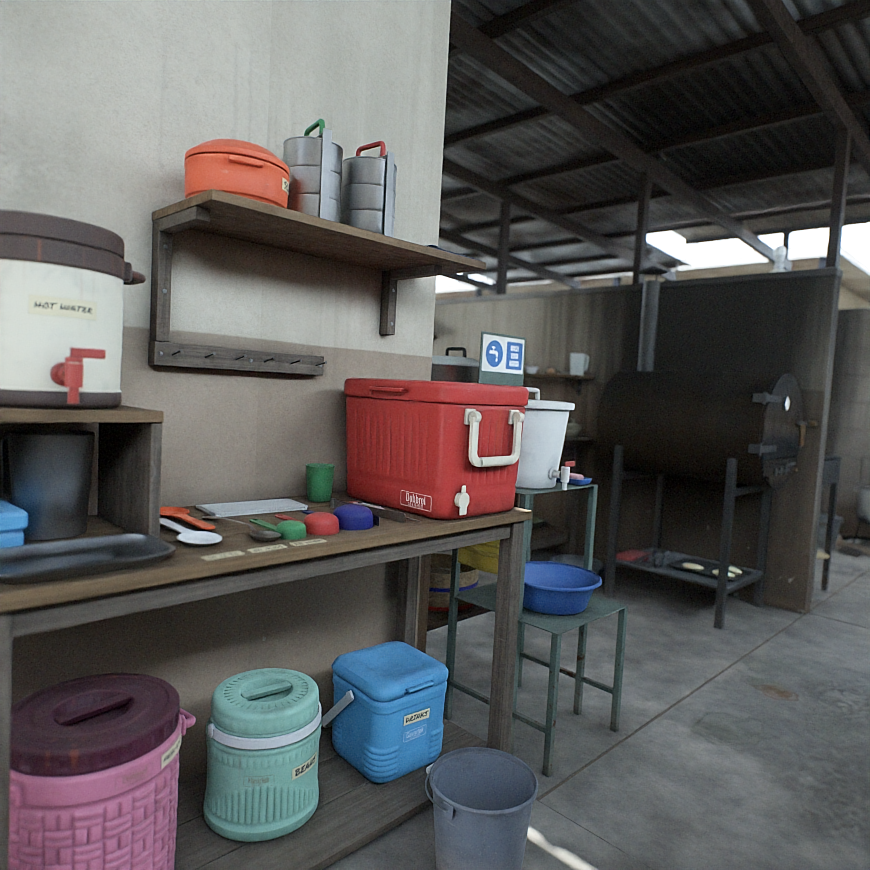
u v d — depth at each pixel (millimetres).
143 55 1359
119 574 963
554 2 2705
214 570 1062
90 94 1295
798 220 5878
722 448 3168
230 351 1515
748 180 4371
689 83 3367
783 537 3531
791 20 2639
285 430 1678
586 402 4398
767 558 3590
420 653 1734
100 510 1332
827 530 3923
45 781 1029
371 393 1617
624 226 5804
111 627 1411
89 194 1309
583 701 2339
